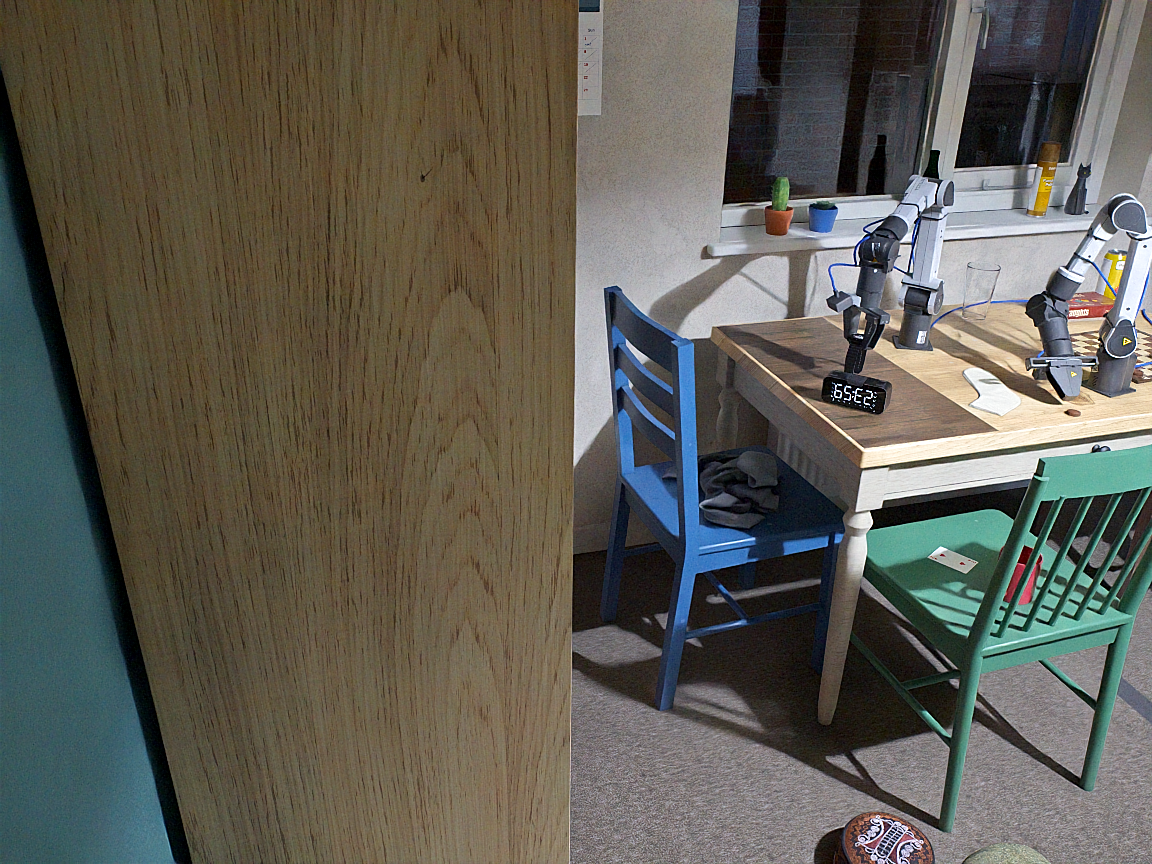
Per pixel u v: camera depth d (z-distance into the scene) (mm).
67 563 513
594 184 2441
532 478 635
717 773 2121
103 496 609
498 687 705
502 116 529
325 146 510
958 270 2864
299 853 722
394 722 692
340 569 625
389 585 641
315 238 530
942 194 2155
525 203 554
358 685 669
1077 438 2033
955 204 2938
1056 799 2063
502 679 703
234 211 512
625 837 1963
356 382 573
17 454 452
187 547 589
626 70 2339
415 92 511
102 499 606
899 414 2040
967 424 1998
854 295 2119
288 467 584
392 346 569
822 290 2764
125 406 541
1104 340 2120
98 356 525
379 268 547
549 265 574
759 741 2211
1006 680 2409
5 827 384
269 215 518
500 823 767
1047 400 2116
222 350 542
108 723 558
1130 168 2944
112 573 609
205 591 605
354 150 515
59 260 499
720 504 2203
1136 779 2117
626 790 2075
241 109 492
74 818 474
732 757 2165
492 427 611
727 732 2236
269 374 556
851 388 2045
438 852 762
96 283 509
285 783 689
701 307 2679
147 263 511
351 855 737
